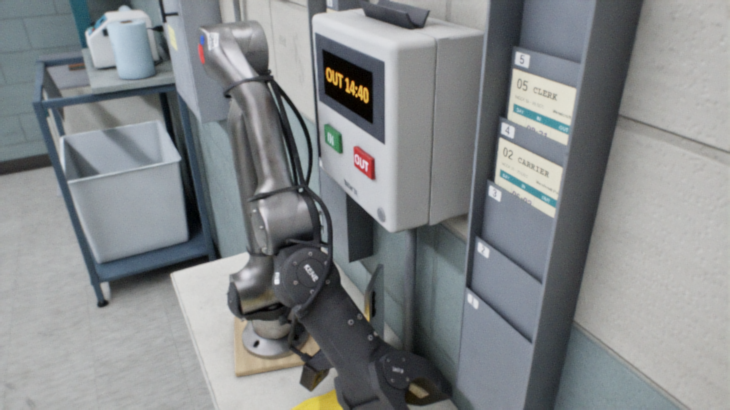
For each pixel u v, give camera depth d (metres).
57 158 2.071
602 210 0.436
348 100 0.572
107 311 2.386
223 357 0.842
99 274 2.395
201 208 2.440
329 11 0.767
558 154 0.432
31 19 3.382
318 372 0.720
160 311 2.380
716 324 0.371
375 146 0.544
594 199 0.432
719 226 0.352
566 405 0.536
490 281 0.536
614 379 0.469
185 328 2.279
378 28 0.528
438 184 0.562
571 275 0.464
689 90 0.348
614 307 0.450
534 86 0.444
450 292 0.690
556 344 0.502
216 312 0.938
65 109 2.798
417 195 0.554
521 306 0.501
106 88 2.033
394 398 0.594
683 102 0.354
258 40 0.644
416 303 0.787
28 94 3.547
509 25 0.448
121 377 2.042
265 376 0.806
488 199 0.518
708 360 0.383
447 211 0.585
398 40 0.477
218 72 0.620
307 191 0.639
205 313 0.936
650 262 0.407
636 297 0.427
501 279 0.519
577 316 0.492
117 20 2.191
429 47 0.485
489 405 0.583
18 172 3.713
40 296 2.489
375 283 0.744
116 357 2.135
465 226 0.622
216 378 0.804
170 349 2.170
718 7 0.321
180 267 2.675
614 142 0.410
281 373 0.811
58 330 2.281
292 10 0.951
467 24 0.532
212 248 2.554
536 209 0.461
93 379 2.036
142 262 2.472
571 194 0.415
